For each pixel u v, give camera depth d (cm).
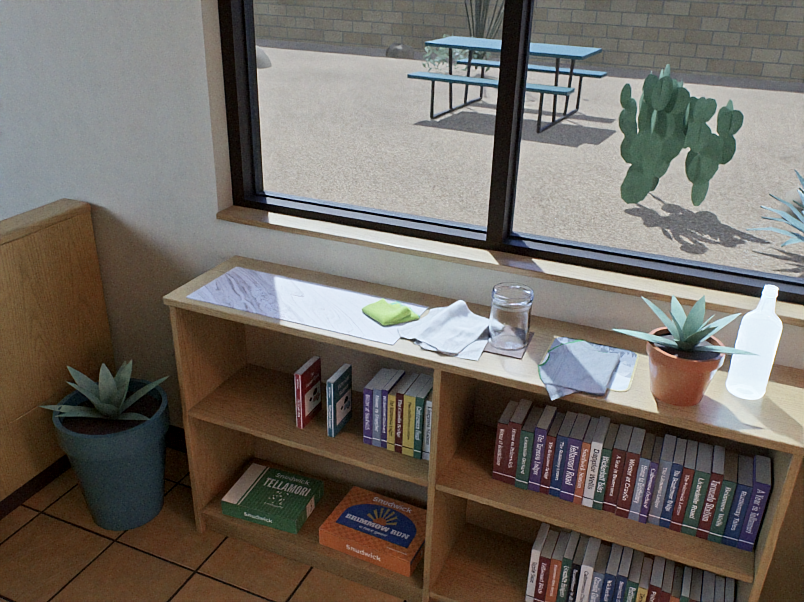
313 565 229.1
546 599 204.7
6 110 248.5
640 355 181.6
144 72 220.2
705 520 175.7
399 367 222.8
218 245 234.8
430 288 210.1
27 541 236.4
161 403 242.3
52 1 223.5
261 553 234.2
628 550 200.0
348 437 210.9
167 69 216.6
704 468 172.4
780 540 197.4
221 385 233.8
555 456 185.7
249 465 258.8
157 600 216.7
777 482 163.3
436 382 180.7
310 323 192.1
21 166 256.0
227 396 228.3
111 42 220.8
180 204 234.4
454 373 176.3
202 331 220.2
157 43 214.5
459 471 198.5
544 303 197.9
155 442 231.3
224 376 235.7
